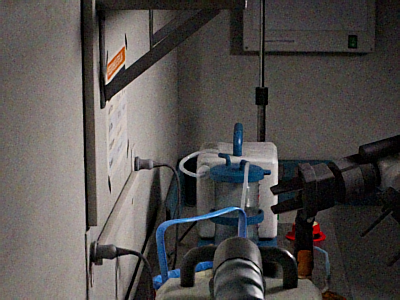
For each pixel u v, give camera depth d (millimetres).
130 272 2378
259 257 1410
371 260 3915
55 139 1455
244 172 2549
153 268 2661
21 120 1237
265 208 2745
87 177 1720
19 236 1238
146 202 2715
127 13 2247
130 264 2376
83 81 1685
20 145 1235
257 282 1344
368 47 3628
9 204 1184
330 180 2279
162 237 2115
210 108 3779
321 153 3812
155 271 2638
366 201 3832
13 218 1205
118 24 2103
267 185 2728
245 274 1342
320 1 3587
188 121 3794
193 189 3836
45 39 1368
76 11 1602
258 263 1387
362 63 3719
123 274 2250
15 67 1198
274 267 2669
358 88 3743
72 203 1603
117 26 2088
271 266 2676
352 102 3758
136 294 2305
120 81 1875
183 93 3767
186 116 3790
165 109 3256
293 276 1587
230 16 3688
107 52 1935
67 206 1559
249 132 3799
